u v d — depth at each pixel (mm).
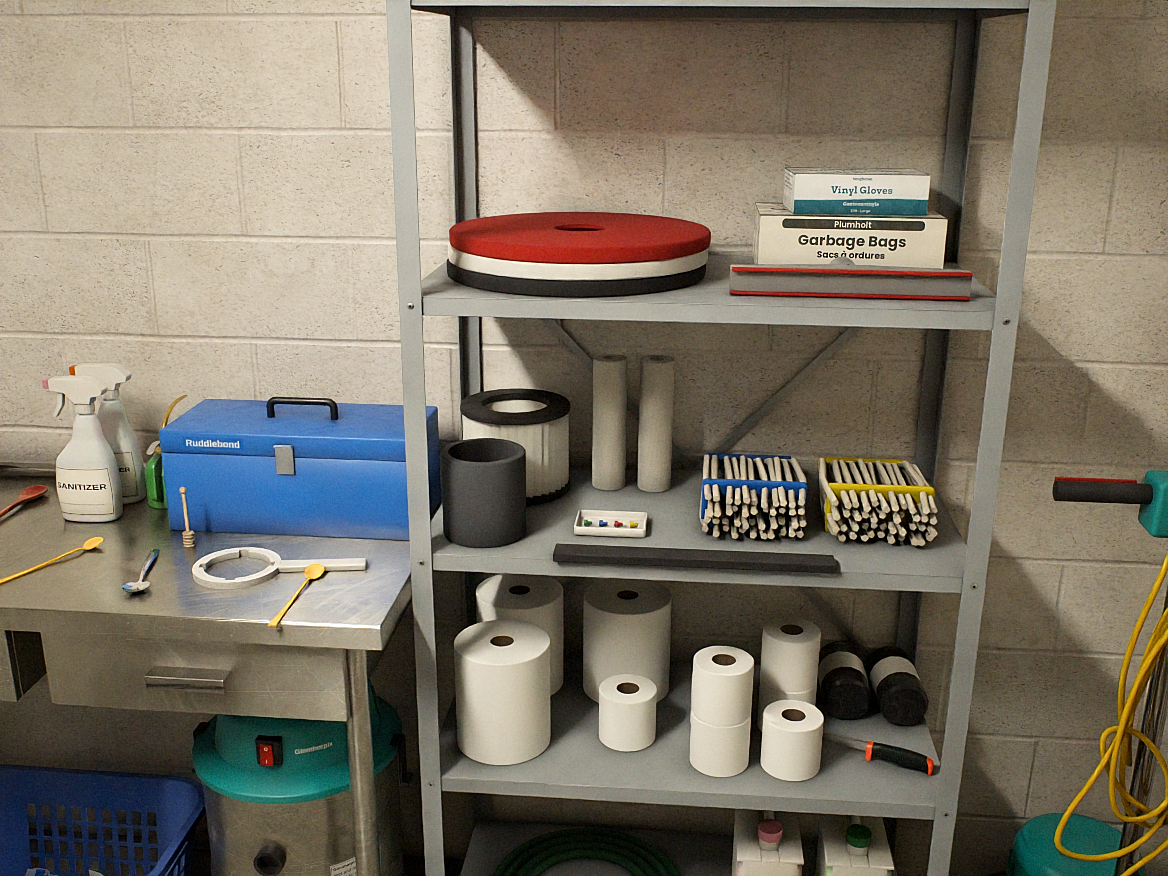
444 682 2483
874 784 1991
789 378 2208
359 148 2146
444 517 1923
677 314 1717
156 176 2197
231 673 1845
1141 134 2015
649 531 1968
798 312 1699
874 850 2111
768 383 2215
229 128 2156
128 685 1869
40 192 2227
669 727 2159
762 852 2104
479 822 2558
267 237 2214
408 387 1786
